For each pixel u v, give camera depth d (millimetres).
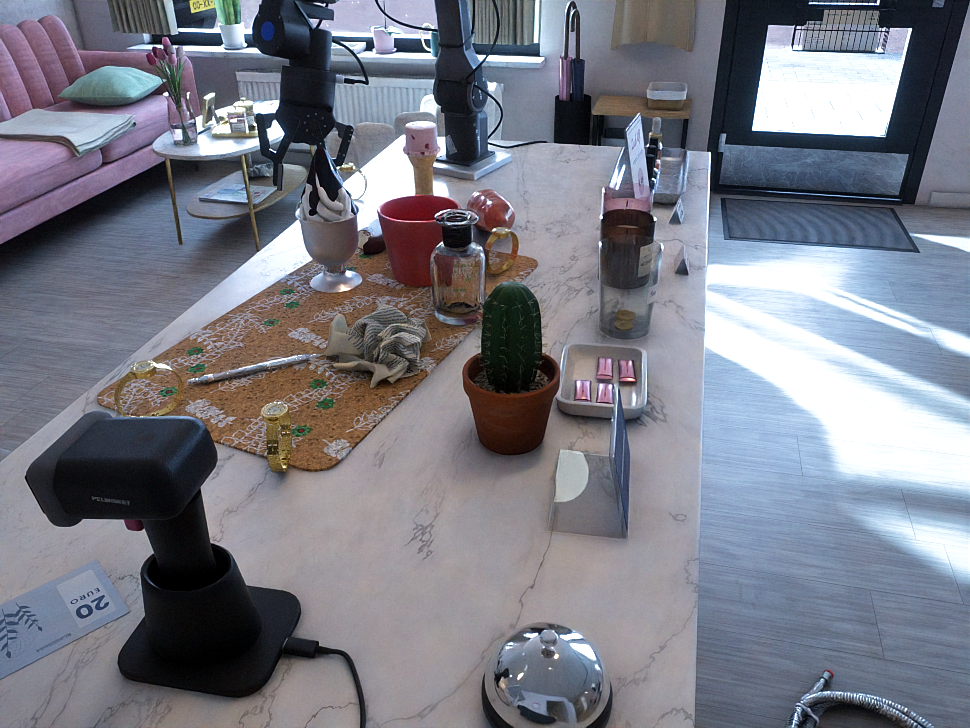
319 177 987
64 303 3076
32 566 637
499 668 504
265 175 3828
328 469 738
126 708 526
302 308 1012
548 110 4076
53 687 540
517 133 4174
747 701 1551
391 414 813
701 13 3688
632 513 681
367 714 520
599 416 796
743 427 2325
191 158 3182
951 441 2255
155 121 3933
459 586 613
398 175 1478
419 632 576
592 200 1349
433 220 1001
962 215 3751
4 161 3187
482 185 1423
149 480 461
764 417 2367
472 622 583
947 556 1875
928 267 3258
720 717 1522
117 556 645
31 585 620
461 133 1463
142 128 3848
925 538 1926
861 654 1641
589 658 504
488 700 512
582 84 3784
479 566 631
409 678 543
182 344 937
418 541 656
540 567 629
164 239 3621
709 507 2031
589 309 1007
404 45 4155
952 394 2459
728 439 2276
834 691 1521
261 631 569
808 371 2584
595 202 1341
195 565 523
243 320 986
